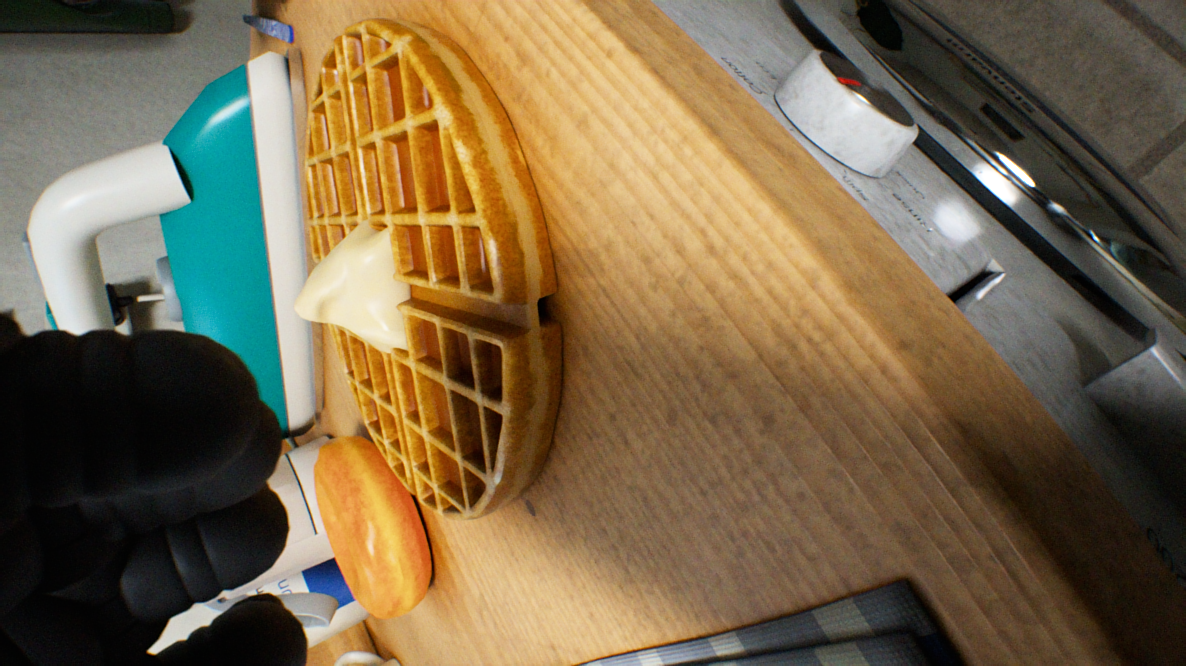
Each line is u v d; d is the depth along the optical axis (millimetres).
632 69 101
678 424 112
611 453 132
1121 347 226
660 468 120
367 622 501
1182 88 562
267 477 56
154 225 685
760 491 99
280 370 344
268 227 284
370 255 166
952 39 265
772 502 98
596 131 111
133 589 52
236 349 318
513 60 127
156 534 56
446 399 173
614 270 117
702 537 114
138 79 824
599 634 158
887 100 180
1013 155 240
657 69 102
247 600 70
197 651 60
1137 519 122
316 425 439
